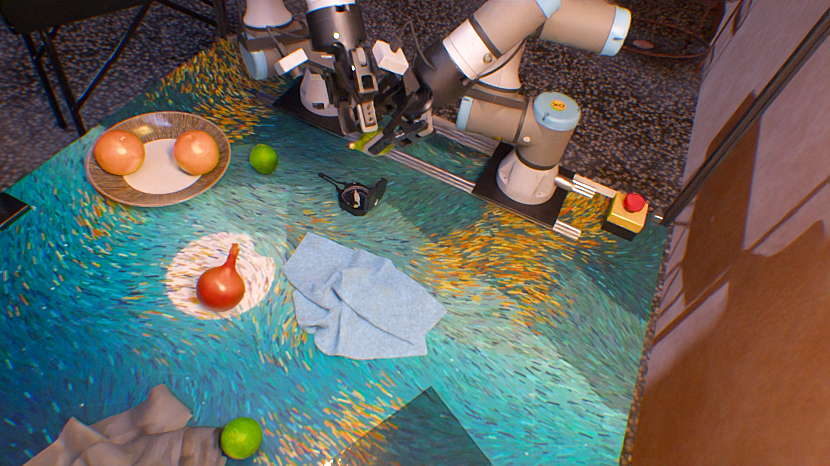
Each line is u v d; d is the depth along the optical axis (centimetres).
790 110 164.5
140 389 78.3
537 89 276.2
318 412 79.8
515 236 106.2
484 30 63.1
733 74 244.1
